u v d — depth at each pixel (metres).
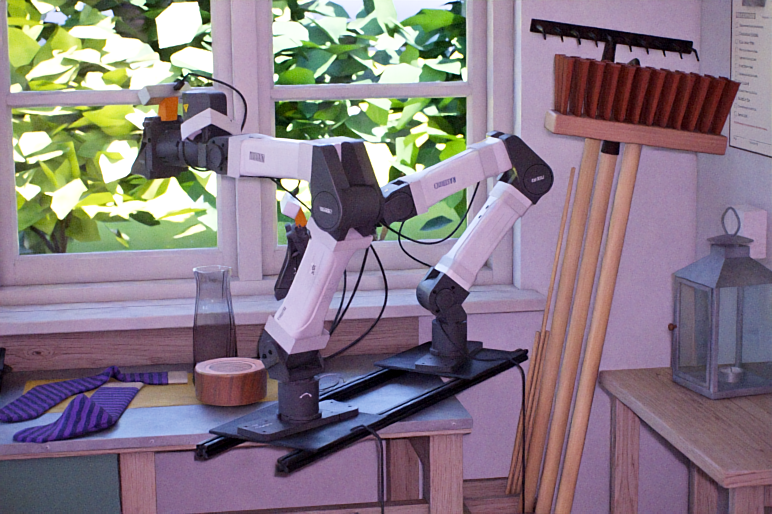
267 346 2.351
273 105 2.977
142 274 2.985
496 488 2.929
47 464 2.410
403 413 2.495
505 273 3.049
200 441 2.430
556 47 2.927
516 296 2.930
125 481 2.443
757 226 2.690
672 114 2.408
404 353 2.818
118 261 2.973
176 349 2.867
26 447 2.386
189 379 2.753
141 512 2.456
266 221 3.007
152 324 2.799
